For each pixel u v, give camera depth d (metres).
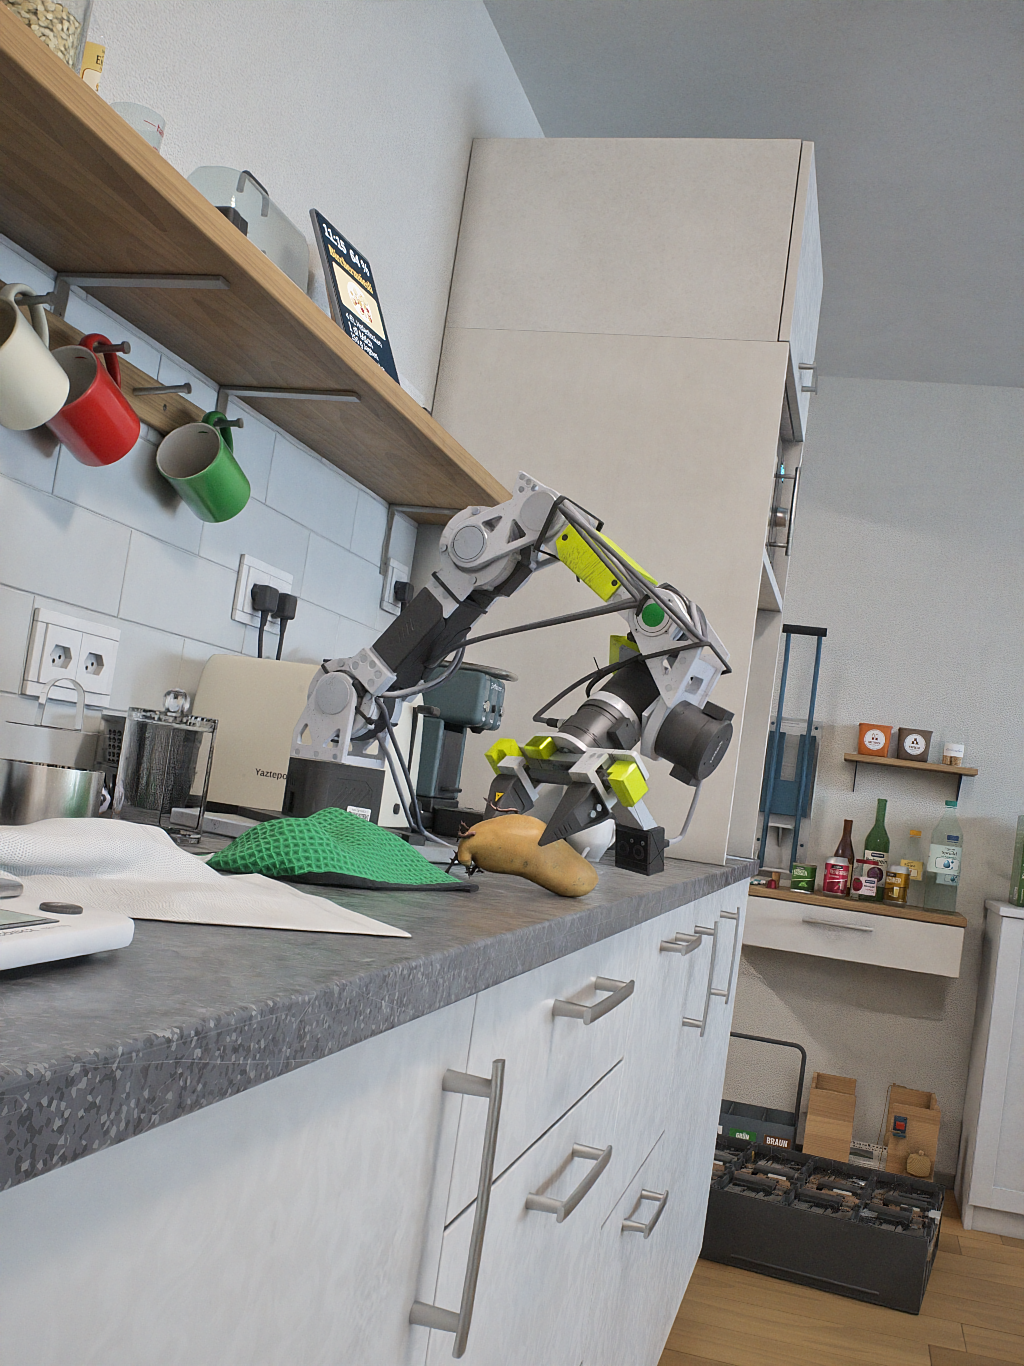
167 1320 0.426
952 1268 3.006
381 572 2.147
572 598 2.213
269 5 1.597
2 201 1.095
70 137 0.957
